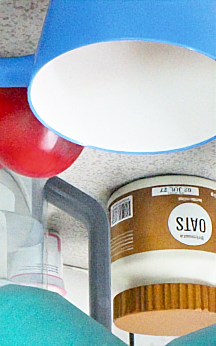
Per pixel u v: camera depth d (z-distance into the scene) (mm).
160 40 220
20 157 396
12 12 372
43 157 394
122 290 581
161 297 536
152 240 546
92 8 232
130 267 557
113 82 309
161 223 547
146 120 304
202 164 541
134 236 558
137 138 304
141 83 308
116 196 589
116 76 309
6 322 60
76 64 301
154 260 541
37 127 384
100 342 63
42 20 378
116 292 853
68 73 298
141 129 304
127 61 310
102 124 306
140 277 556
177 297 532
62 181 481
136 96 307
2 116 389
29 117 383
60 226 694
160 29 221
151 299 539
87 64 305
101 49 309
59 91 294
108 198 618
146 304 540
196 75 292
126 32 222
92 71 306
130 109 307
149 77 307
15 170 410
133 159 539
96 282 457
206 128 283
